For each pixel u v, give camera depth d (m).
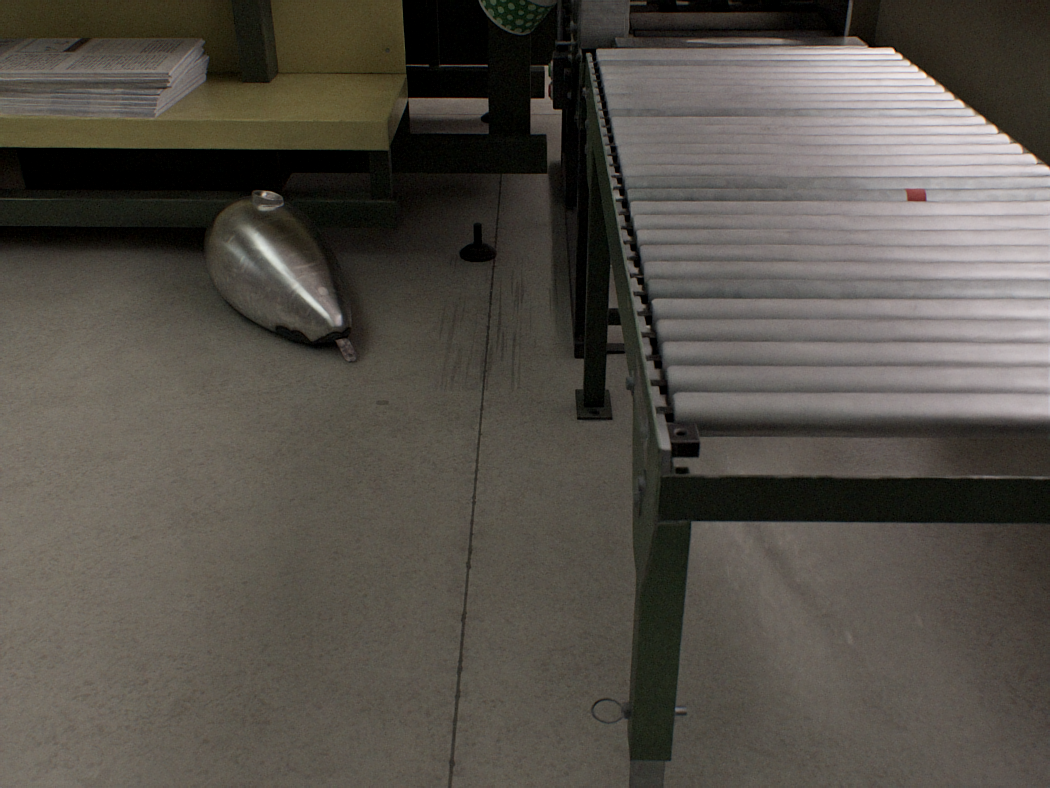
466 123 3.213
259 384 1.829
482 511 1.513
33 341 1.966
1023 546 1.449
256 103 2.213
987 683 1.231
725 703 1.202
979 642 1.289
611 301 2.123
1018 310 0.814
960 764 1.131
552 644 1.282
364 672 1.242
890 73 1.446
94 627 1.308
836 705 1.200
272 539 1.458
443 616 1.324
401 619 1.319
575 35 1.781
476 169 2.577
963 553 1.435
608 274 1.639
